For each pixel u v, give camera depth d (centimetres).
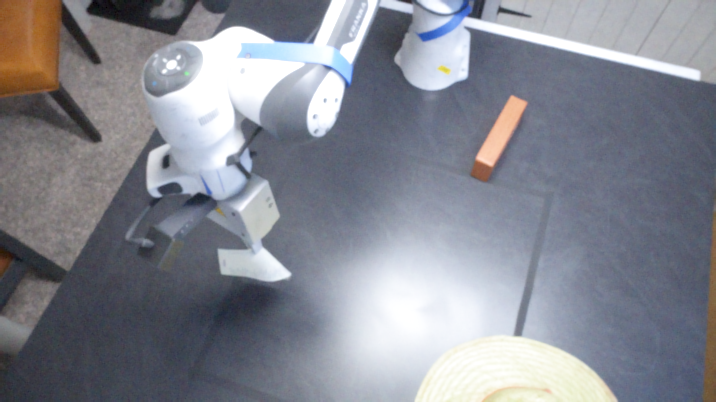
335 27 60.0
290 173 123.3
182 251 115.2
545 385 97.8
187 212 68.9
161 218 118.9
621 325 106.3
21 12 192.1
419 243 115.0
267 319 108.3
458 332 106.4
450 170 122.8
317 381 102.7
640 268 111.5
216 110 59.0
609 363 103.1
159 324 108.3
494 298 109.3
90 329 108.1
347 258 113.8
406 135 127.3
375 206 119.1
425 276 111.7
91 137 220.2
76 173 217.8
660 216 116.7
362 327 107.2
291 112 58.6
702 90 131.4
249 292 110.9
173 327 107.9
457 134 127.2
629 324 106.4
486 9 225.7
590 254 113.1
